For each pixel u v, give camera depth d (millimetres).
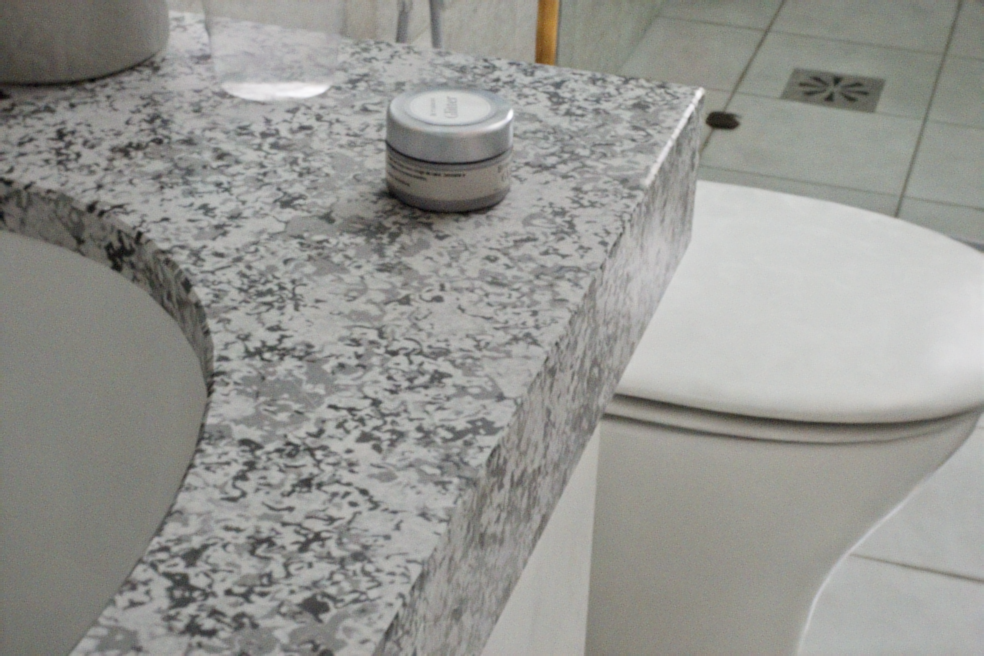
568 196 683
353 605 473
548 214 669
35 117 727
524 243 649
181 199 669
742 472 1447
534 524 606
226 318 597
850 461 1442
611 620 1612
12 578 691
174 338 646
